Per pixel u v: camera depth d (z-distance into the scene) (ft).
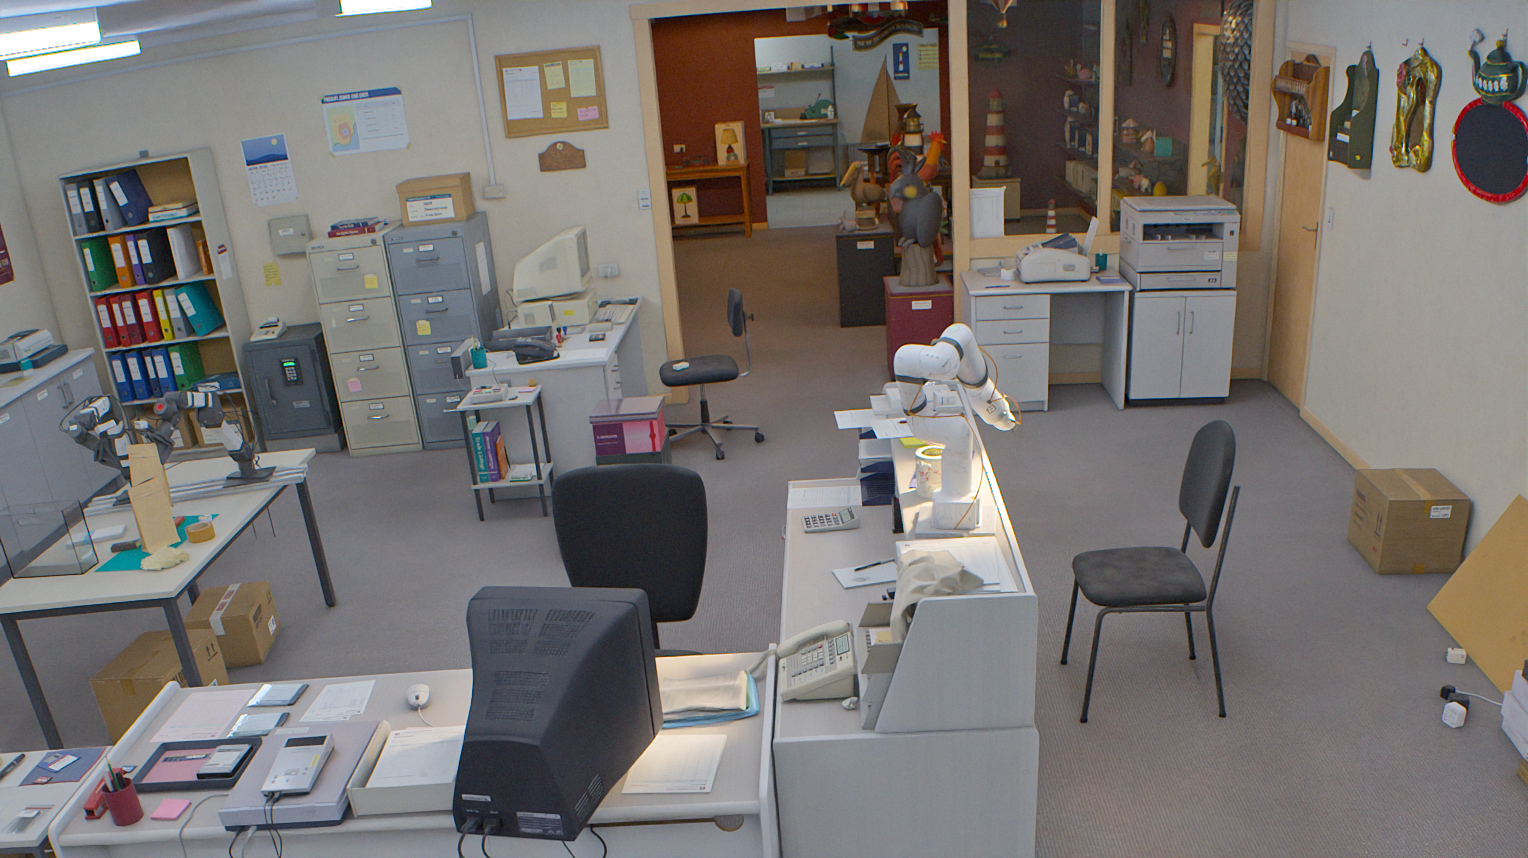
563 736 9.904
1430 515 18.394
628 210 26.107
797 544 14.619
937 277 27.935
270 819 10.532
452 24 24.068
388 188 25.854
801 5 23.808
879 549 14.350
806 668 11.645
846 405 27.402
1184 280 24.626
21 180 25.556
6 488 22.583
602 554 14.054
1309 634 17.455
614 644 10.185
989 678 10.724
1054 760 15.189
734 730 11.440
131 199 25.045
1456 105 17.361
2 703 18.543
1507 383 16.988
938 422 11.269
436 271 24.875
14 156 25.264
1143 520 21.119
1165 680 16.611
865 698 10.941
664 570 14.050
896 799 11.321
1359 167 20.690
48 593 15.285
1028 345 25.439
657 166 25.565
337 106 24.913
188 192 25.743
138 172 25.479
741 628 18.635
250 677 18.517
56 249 26.415
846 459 24.461
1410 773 14.500
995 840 11.535
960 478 11.429
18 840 10.786
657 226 26.234
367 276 24.920
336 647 19.121
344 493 25.043
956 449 11.277
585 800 10.129
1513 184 15.989
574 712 9.998
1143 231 25.016
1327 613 17.957
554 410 23.016
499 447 22.593
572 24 24.085
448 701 12.270
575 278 24.496
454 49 24.336
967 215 25.986
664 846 11.421
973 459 13.244
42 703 16.069
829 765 11.146
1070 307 26.726
